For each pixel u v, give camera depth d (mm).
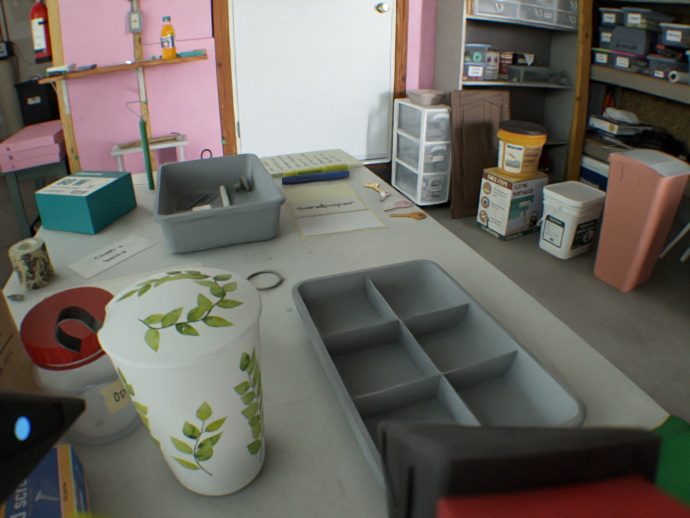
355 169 868
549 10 2340
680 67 2115
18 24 3711
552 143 2861
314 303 444
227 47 2194
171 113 2249
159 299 216
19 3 3623
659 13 2086
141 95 2142
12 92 3787
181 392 200
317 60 2392
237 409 226
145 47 2042
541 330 415
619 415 311
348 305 450
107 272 510
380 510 254
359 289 459
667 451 240
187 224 530
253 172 747
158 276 245
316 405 335
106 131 2159
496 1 2326
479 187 2511
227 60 2226
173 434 217
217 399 212
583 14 2355
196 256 548
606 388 339
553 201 2036
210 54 2181
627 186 1656
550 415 308
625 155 1654
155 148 2086
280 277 500
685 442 244
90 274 504
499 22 2516
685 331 1536
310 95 2472
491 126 2433
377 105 2636
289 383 356
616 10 2302
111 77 2045
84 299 293
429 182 2524
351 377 359
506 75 2689
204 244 554
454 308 406
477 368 339
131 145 2075
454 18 2317
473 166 2460
